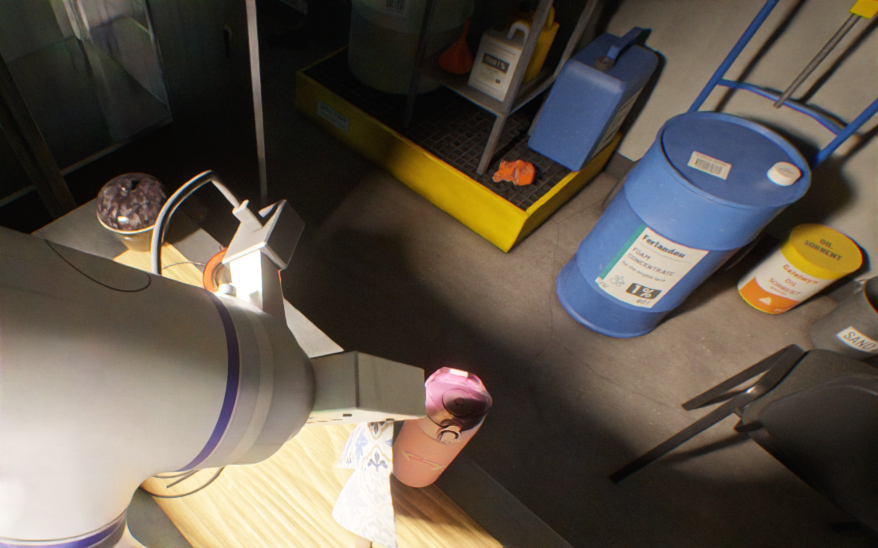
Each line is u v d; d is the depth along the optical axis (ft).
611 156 7.077
